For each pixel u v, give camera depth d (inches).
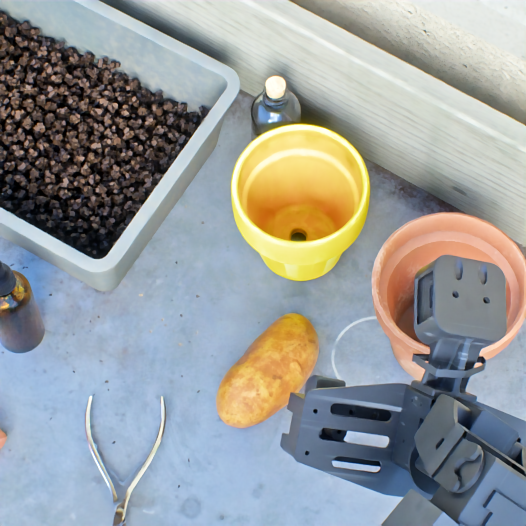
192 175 48.19
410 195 48.37
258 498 44.16
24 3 49.63
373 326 46.47
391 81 44.40
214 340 46.37
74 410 45.46
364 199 43.97
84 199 47.37
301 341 44.15
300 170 46.58
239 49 48.15
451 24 46.50
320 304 46.83
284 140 45.50
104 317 46.78
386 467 35.15
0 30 50.11
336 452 34.68
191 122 48.13
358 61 44.64
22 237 46.07
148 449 44.88
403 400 35.06
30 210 47.28
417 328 34.22
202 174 48.92
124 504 43.79
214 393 45.61
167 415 45.33
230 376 43.47
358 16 49.14
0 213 44.67
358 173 44.77
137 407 45.46
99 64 49.13
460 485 31.03
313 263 44.41
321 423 34.47
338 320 46.58
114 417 45.34
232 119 49.80
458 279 34.15
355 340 46.28
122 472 44.58
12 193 47.27
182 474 44.52
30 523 43.96
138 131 47.87
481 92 48.49
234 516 43.94
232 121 49.77
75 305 46.97
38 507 44.17
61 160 47.69
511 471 30.85
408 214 48.14
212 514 43.98
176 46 47.12
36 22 50.06
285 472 44.49
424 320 34.15
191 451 44.83
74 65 49.92
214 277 47.30
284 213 47.76
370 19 48.87
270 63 47.71
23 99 50.11
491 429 32.87
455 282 34.00
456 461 31.44
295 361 43.68
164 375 45.90
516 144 43.28
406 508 31.45
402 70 44.43
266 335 44.40
